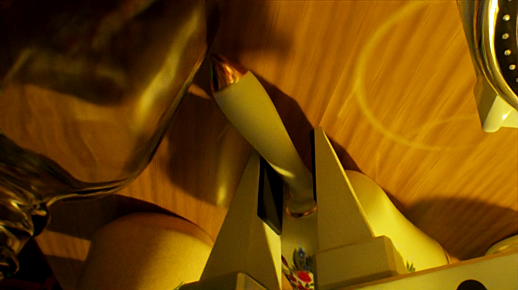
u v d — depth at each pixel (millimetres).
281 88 147
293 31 128
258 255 125
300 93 148
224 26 129
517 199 189
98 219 236
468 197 191
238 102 128
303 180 149
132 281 193
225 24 128
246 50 135
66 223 243
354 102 150
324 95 148
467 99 145
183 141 175
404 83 141
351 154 173
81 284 198
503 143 161
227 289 109
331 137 166
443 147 165
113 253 200
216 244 126
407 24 123
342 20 124
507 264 77
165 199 213
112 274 194
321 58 136
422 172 179
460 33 124
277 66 140
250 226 127
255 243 126
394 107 150
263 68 141
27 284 2075
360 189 154
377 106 150
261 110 132
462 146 164
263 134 136
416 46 129
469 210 199
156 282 197
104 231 210
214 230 235
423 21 122
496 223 206
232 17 126
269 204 141
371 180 164
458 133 158
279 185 155
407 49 130
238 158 181
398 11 120
